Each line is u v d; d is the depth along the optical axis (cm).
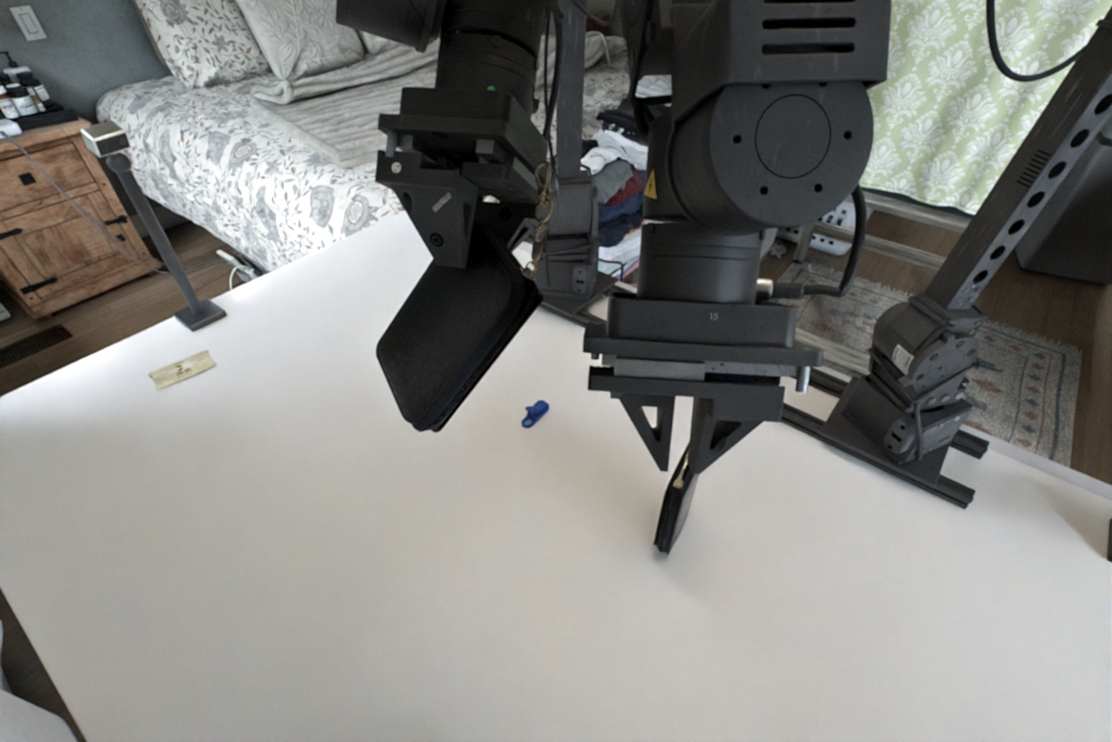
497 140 28.1
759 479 70.5
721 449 27.3
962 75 130.1
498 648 55.3
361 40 292.4
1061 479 71.1
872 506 67.6
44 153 215.3
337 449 73.8
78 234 234.3
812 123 18.4
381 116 28.5
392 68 246.0
